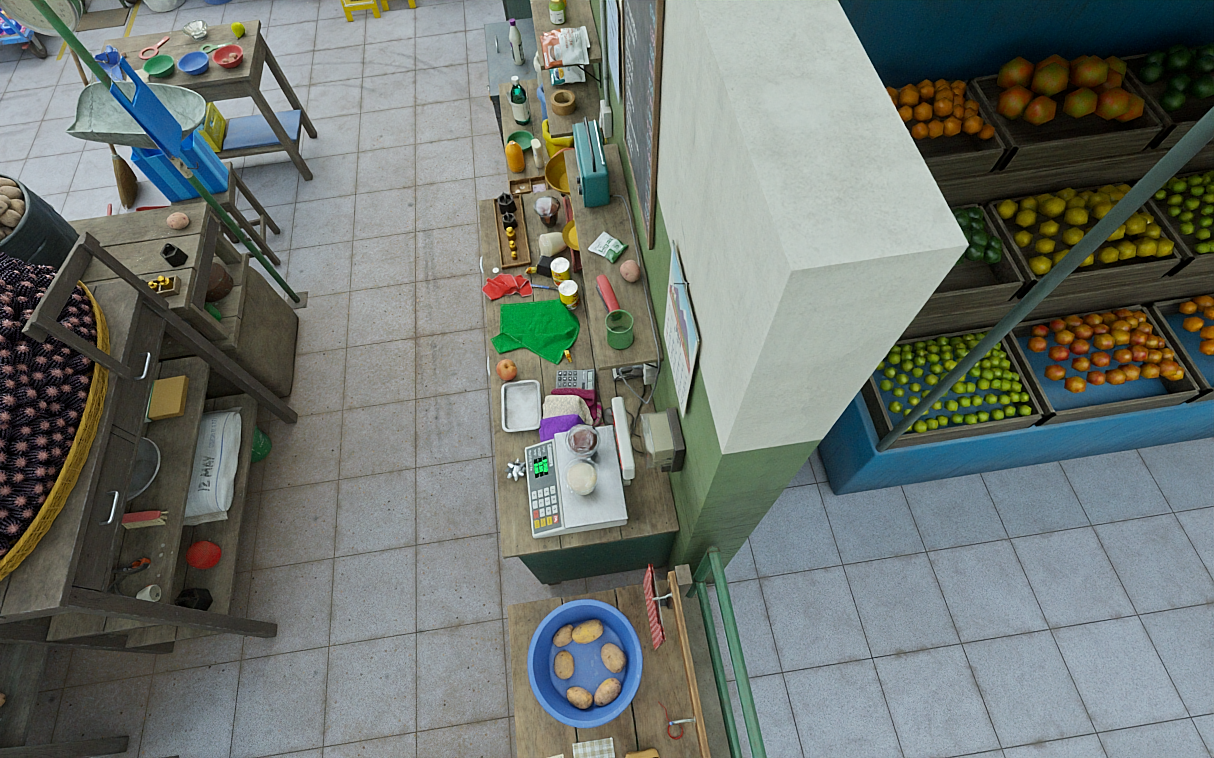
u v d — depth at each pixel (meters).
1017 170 2.416
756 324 0.821
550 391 2.332
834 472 2.850
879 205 0.697
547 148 3.102
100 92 2.760
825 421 1.097
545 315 2.486
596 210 2.079
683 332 1.346
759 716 2.554
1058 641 2.631
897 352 2.463
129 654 2.780
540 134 3.318
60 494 1.823
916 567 2.796
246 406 2.998
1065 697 2.535
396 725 2.600
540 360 2.413
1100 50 2.651
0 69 4.816
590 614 1.987
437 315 3.555
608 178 1.976
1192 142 1.052
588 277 1.952
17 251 2.331
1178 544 2.790
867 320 0.785
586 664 1.962
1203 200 2.398
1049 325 2.552
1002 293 2.364
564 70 2.654
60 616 2.208
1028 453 2.709
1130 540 2.808
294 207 3.997
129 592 2.236
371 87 4.512
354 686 2.677
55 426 1.836
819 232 0.683
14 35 4.650
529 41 3.952
